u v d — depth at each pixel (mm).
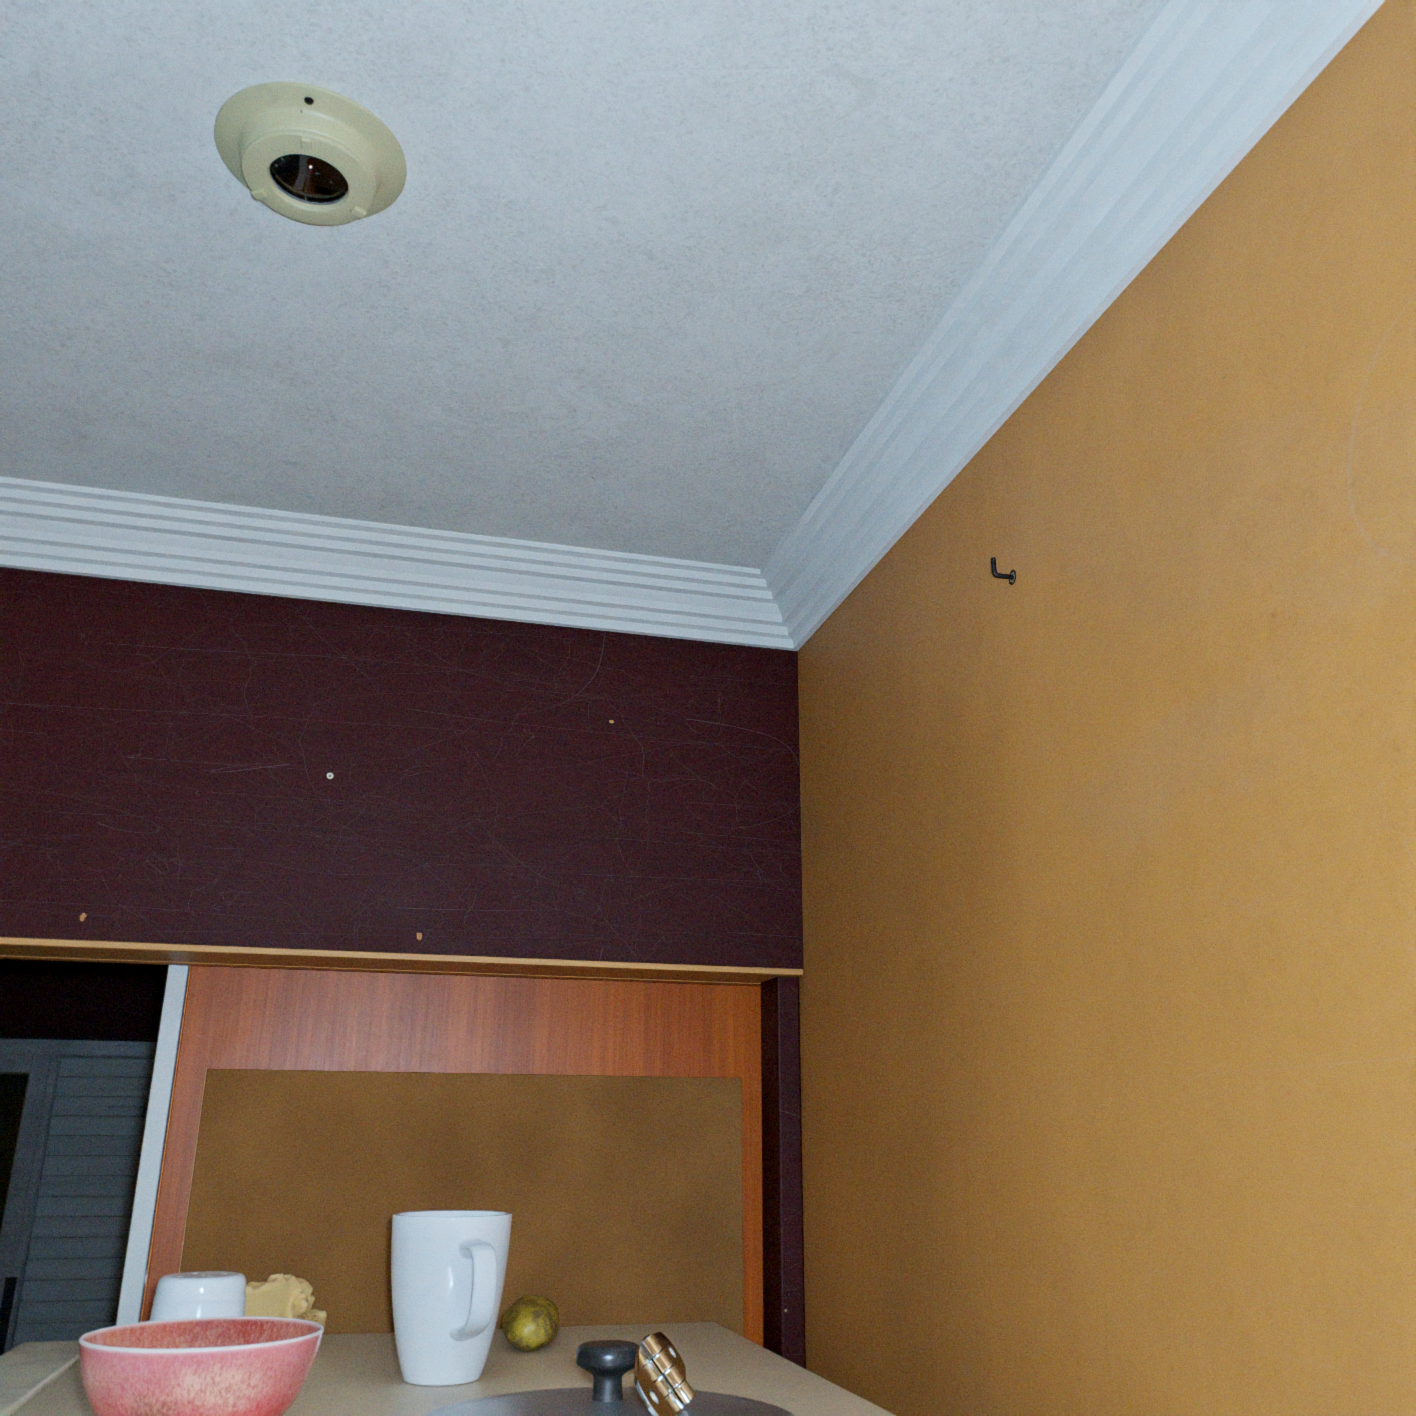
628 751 1260
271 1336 706
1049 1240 758
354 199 760
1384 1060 522
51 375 973
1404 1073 511
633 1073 1273
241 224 811
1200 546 675
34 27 668
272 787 1157
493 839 1196
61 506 1142
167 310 896
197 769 1145
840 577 1193
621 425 1038
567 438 1057
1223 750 641
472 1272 862
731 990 1327
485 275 858
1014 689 864
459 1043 1238
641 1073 1275
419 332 919
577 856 1212
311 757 1175
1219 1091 620
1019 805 843
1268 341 636
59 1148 2967
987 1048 856
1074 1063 749
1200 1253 623
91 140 744
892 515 1075
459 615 1258
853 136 738
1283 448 617
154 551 1172
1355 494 567
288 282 866
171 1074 1166
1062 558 817
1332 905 558
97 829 1106
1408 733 525
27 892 1076
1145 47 670
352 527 1199
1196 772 661
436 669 1234
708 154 752
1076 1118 742
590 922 1195
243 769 1155
